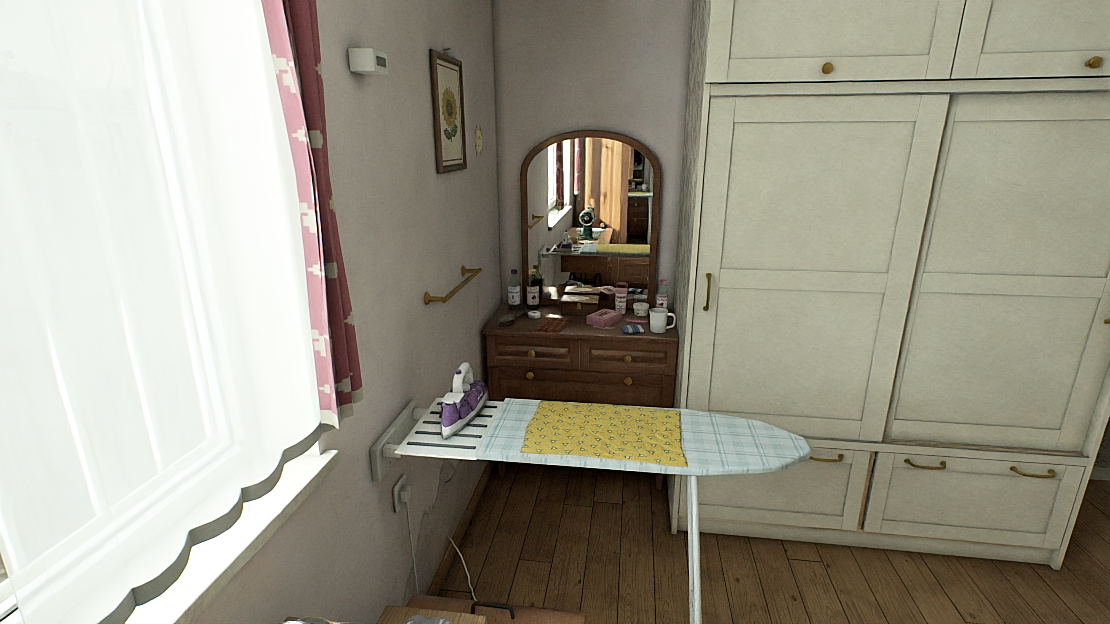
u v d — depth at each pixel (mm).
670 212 2755
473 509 2589
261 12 944
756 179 2001
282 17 932
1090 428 2120
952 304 2067
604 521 2544
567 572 2247
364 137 1431
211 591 923
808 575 2238
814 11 1804
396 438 1649
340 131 1315
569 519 2555
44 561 632
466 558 2320
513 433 1559
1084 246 1954
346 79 1333
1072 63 1750
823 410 2221
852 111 1891
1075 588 2183
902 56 1802
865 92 1861
